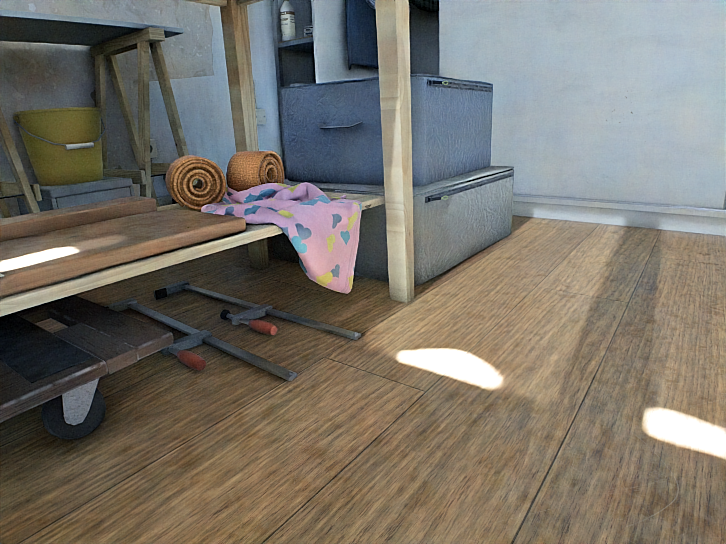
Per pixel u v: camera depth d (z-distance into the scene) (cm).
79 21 139.6
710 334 78.5
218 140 241.7
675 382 65.2
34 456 55.3
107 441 58.0
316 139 118.7
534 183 171.2
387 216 95.7
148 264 57.5
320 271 80.7
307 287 110.9
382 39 84.7
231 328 90.1
